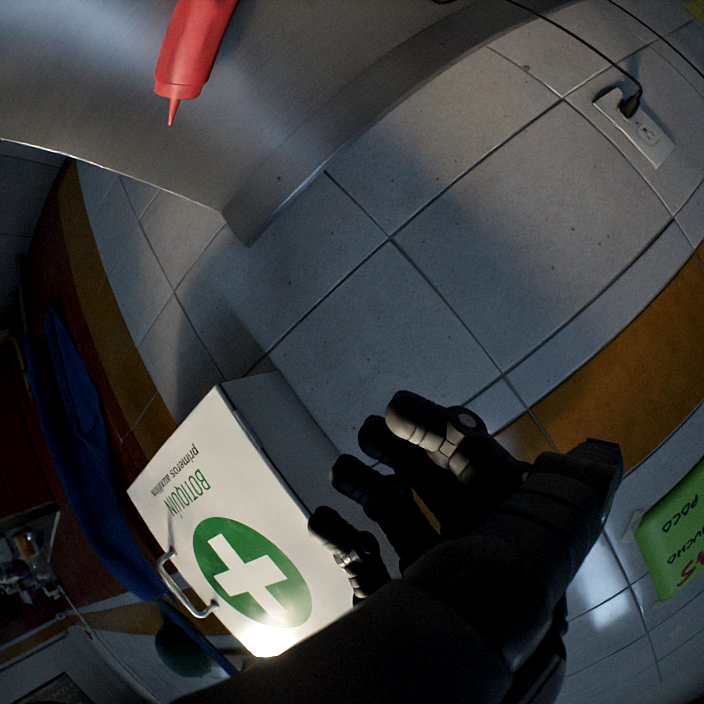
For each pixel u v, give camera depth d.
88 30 0.089
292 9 0.190
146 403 0.525
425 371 0.349
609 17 0.174
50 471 0.842
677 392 0.245
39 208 0.726
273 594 0.303
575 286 0.285
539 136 0.276
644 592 0.251
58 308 0.667
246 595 0.319
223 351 0.443
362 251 0.362
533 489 0.065
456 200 0.320
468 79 0.293
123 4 0.089
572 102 0.251
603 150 0.249
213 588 0.342
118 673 1.626
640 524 0.262
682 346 0.240
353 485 0.144
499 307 0.316
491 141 0.297
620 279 0.265
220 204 0.398
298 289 0.394
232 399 0.303
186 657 0.510
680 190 0.214
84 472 0.574
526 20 0.232
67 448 0.566
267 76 0.260
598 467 0.066
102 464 0.538
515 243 0.303
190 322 0.466
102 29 0.099
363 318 0.368
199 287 0.452
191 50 0.152
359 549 0.136
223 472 0.304
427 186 0.329
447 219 0.326
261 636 0.325
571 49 0.229
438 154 0.320
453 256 0.328
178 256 0.465
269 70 0.254
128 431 0.559
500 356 0.320
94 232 0.571
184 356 0.474
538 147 0.279
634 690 0.209
